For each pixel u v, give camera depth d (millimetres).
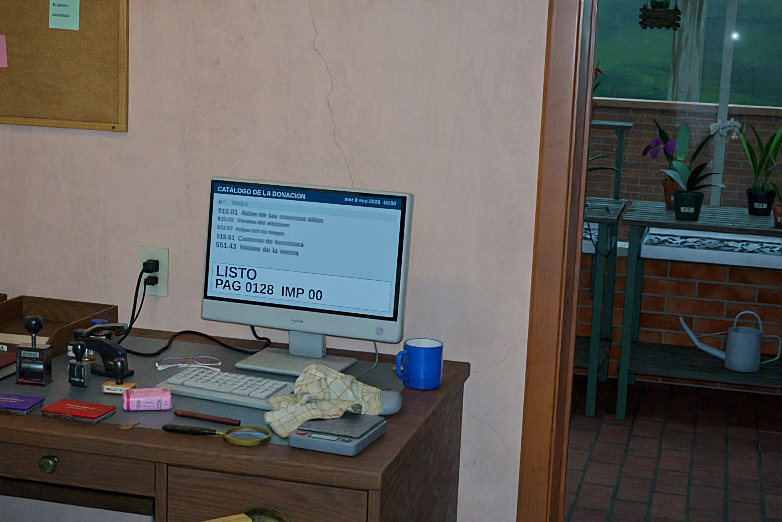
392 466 2300
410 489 2511
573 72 2818
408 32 2907
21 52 3131
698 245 5323
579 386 5663
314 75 2976
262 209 2866
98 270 3186
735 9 5450
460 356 2997
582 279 5784
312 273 2836
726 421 5248
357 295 2805
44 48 3115
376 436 2390
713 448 4887
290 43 2978
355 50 2943
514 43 2854
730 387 5701
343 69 2957
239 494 2340
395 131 2950
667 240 5414
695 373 5168
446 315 2990
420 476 2592
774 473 4640
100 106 3103
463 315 2980
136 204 3134
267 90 3009
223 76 3029
